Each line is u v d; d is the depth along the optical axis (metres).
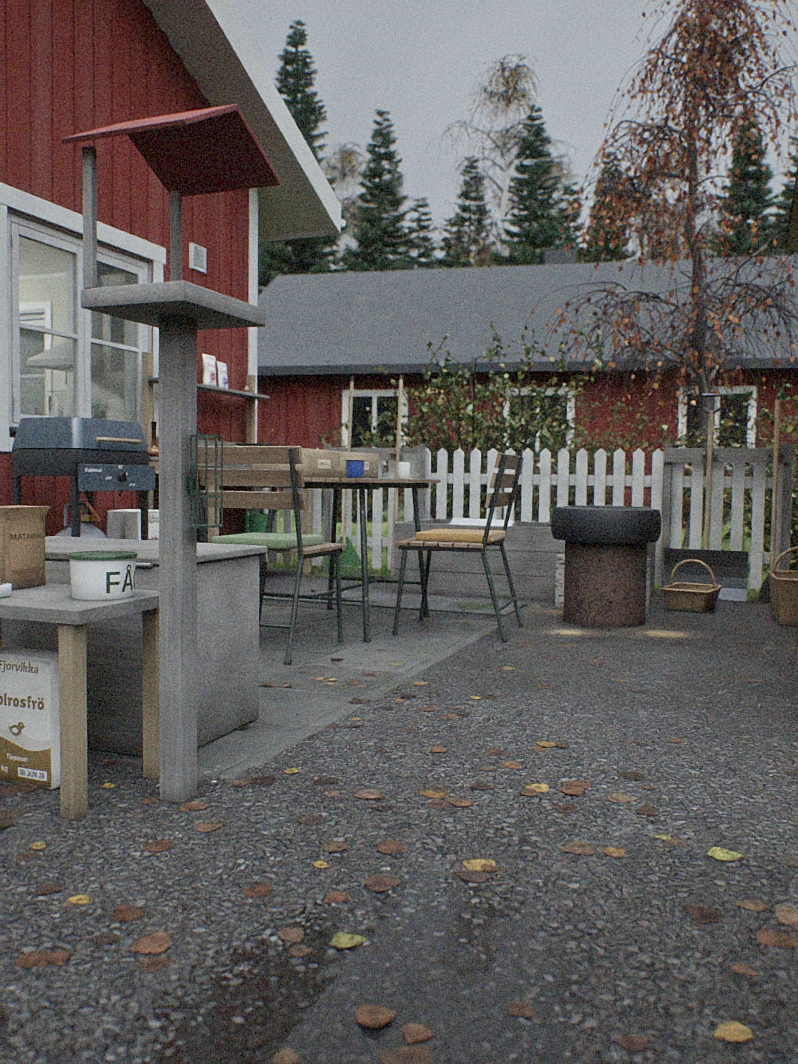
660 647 3.930
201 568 2.374
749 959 1.364
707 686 3.191
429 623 4.505
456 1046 1.146
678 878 1.641
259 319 2.033
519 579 5.421
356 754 2.354
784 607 4.554
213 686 2.447
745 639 4.158
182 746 1.978
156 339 5.768
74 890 1.561
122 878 1.611
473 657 3.656
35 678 2.052
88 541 2.748
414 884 1.604
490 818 1.922
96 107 5.170
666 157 8.933
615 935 1.432
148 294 1.794
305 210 7.148
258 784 2.111
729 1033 1.176
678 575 5.637
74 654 1.860
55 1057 1.111
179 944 1.386
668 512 5.777
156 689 2.128
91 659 2.343
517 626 4.443
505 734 2.558
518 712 2.801
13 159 4.607
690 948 1.395
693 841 1.812
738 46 8.821
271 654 3.668
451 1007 1.231
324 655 3.667
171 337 1.933
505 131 30.135
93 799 2.000
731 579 5.524
